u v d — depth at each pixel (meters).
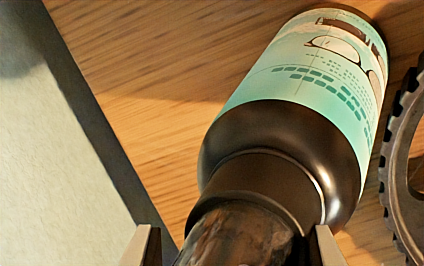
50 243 0.281
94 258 0.302
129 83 0.272
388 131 0.233
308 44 0.194
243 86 0.178
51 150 0.299
